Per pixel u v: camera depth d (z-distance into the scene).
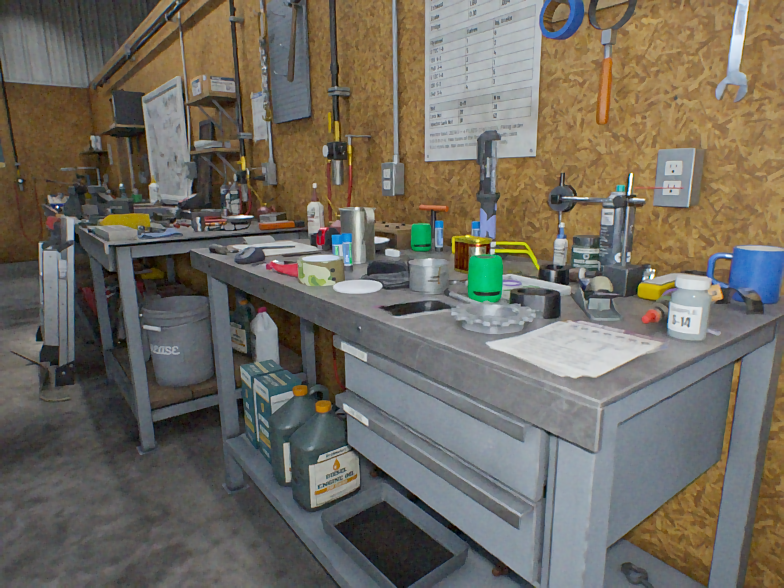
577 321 0.798
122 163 6.418
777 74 0.930
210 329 2.403
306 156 2.408
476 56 1.486
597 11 1.182
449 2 1.540
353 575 1.187
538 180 1.379
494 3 1.407
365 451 1.001
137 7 7.586
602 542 0.641
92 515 1.751
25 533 1.666
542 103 1.335
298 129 2.434
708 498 1.137
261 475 1.591
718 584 1.067
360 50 1.945
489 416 0.669
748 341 0.849
